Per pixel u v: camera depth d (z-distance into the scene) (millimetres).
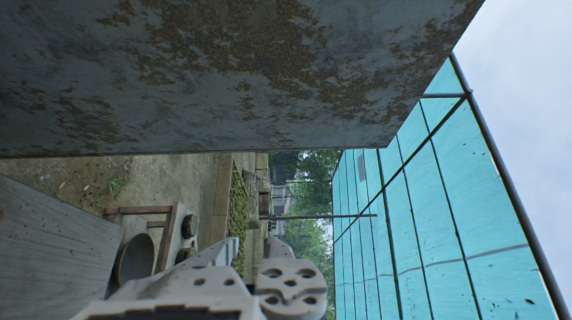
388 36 285
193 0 242
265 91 354
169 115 391
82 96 347
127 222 1481
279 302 60
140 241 1526
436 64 323
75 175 1230
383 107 394
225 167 4038
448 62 3010
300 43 289
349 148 501
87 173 1308
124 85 333
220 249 120
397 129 449
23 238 245
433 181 3146
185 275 68
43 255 266
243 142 467
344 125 432
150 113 385
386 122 429
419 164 3490
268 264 78
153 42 280
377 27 275
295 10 255
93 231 340
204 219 3267
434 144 3223
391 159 4524
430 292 3091
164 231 1366
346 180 8417
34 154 474
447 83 2959
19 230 242
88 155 485
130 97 353
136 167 1765
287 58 306
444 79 3018
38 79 317
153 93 348
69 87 332
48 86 328
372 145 494
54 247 279
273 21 264
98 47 282
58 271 283
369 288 5239
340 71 328
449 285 2692
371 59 312
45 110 369
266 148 489
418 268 3390
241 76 328
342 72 329
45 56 288
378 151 5337
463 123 2636
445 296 2745
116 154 486
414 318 3355
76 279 308
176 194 2426
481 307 2259
